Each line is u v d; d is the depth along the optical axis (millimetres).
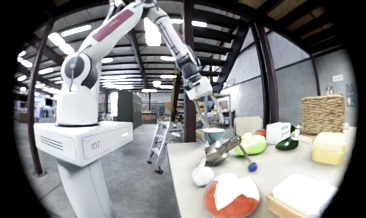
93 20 4312
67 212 428
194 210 165
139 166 1778
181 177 294
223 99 7910
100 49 297
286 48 2991
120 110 5573
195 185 253
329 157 163
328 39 1211
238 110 6216
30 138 644
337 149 141
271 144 504
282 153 363
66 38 4712
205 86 452
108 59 8576
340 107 286
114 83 15278
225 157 337
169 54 9522
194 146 605
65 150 172
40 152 1193
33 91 727
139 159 2085
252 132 1174
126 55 8799
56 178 792
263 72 4122
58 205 435
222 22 1785
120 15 312
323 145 194
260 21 1377
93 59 302
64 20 3308
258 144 393
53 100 12841
